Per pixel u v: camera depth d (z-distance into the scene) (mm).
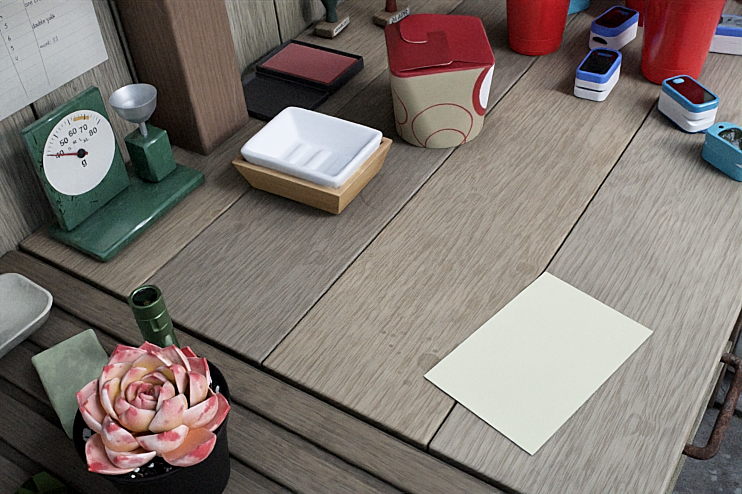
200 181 804
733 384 686
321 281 690
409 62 760
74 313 688
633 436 549
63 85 757
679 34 819
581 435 553
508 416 568
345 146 787
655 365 592
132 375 503
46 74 735
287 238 736
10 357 655
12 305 695
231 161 836
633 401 570
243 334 652
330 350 631
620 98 859
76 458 575
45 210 785
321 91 909
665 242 688
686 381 579
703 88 800
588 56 868
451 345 624
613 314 630
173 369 493
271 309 670
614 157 783
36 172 762
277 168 750
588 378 587
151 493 494
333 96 914
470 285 670
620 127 819
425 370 608
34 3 702
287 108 810
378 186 782
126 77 819
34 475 563
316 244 726
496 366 602
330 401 600
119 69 808
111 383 496
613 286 655
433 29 803
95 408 491
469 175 782
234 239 742
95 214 768
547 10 895
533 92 883
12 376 639
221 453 518
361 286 681
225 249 732
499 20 1014
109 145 756
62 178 722
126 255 738
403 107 788
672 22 813
